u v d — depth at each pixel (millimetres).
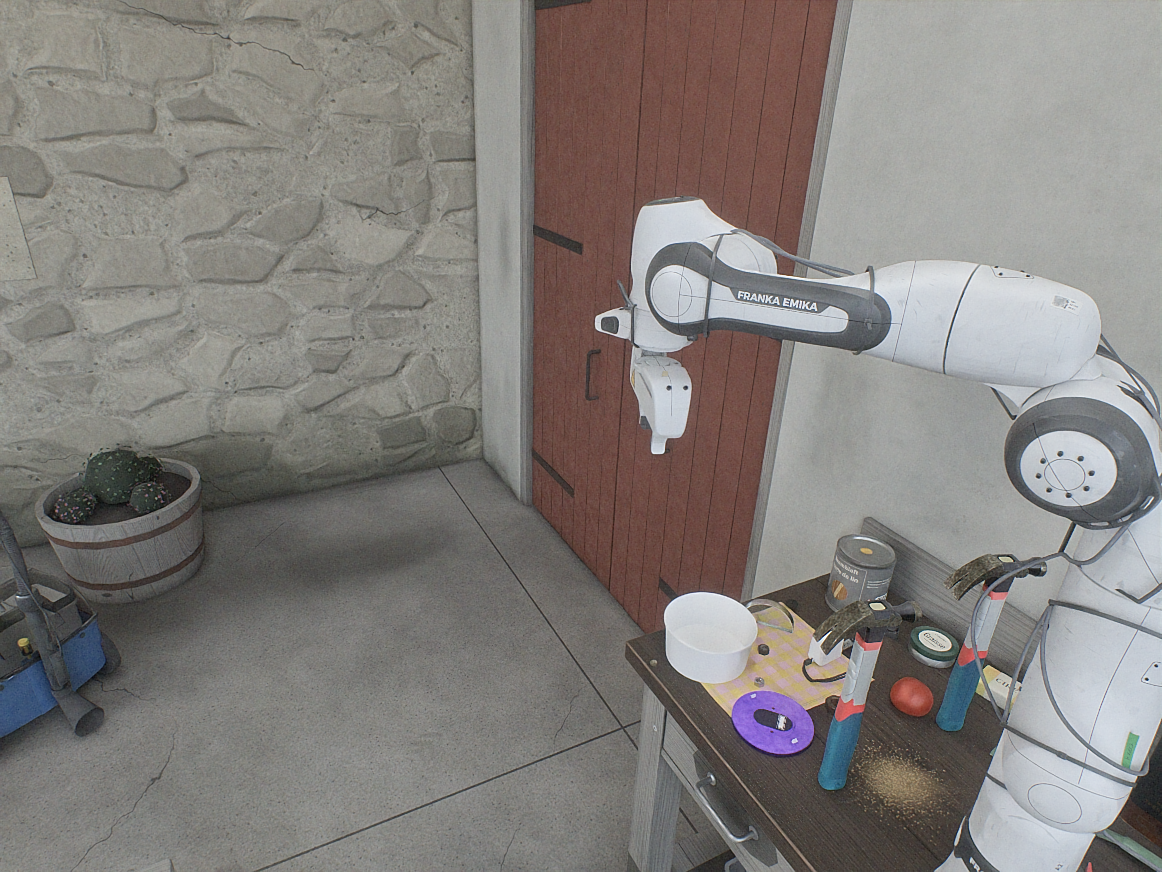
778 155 1672
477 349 3641
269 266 3054
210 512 3342
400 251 3274
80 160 2627
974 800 1077
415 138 3111
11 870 1828
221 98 2744
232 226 2932
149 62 2604
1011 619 1288
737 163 1799
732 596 2137
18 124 2511
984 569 1054
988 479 1303
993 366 674
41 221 2647
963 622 1377
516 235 3000
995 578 1063
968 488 1341
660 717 1356
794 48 1577
